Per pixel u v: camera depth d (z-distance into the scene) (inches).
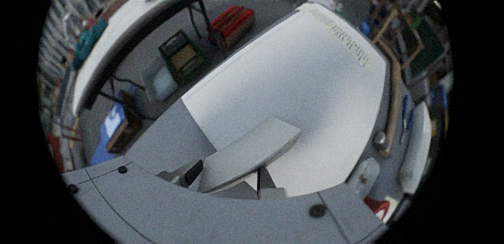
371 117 4.13
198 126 4.85
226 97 5.25
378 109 4.22
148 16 11.43
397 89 3.84
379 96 4.55
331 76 5.40
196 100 5.24
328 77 5.39
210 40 42.10
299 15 7.62
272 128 3.72
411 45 19.58
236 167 2.65
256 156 2.72
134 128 27.78
